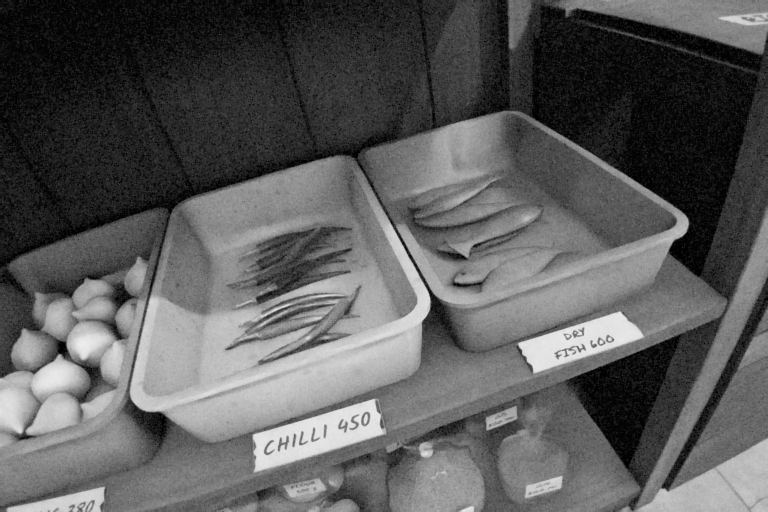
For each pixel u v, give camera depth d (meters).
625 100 0.477
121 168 0.572
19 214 0.557
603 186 0.423
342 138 0.642
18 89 0.473
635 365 0.620
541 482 0.564
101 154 0.553
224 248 0.541
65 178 0.554
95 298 0.434
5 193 0.535
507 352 0.362
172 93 0.538
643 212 0.379
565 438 0.685
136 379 0.296
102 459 0.302
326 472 0.628
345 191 0.546
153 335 0.332
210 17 0.502
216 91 0.554
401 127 0.658
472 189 0.526
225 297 0.469
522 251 0.439
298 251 0.491
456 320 0.333
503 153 0.582
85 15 0.456
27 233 0.576
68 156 0.540
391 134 0.660
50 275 0.495
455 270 0.446
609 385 0.709
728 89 0.347
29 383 0.375
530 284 0.309
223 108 0.569
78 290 0.447
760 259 0.341
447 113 0.667
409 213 0.542
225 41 0.523
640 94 0.451
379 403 0.343
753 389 0.486
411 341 0.322
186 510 0.313
